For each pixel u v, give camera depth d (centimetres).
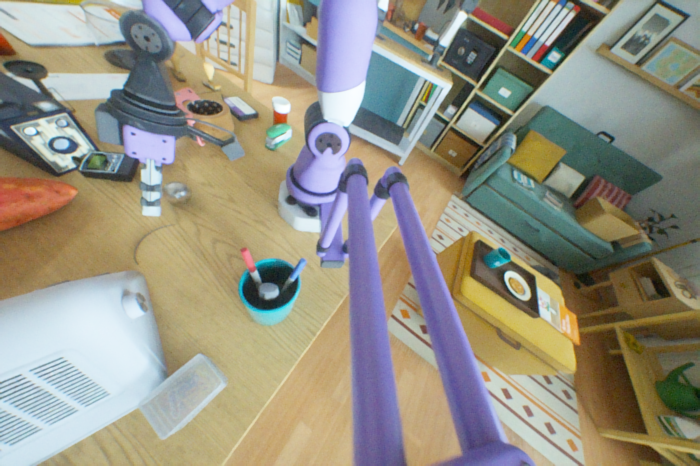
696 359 132.6
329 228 28.2
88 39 57.5
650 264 155.5
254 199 47.2
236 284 36.2
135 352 23.3
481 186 194.9
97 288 21.0
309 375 92.2
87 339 19.5
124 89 22.4
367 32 23.1
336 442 82.9
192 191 43.2
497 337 99.2
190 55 71.4
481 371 119.5
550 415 118.5
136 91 22.0
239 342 31.8
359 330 9.0
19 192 28.6
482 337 104.9
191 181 44.5
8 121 29.0
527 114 213.0
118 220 35.6
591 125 194.8
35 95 32.5
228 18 98.8
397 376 103.8
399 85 204.2
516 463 6.6
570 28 164.0
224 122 50.6
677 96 156.7
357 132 200.9
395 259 145.3
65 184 32.7
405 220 16.1
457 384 8.8
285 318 35.2
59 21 57.7
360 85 27.9
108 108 22.5
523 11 175.5
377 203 24.9
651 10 147.2
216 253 37.9
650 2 146.8
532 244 201.4
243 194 47.0
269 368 31.2
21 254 29.2
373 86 217.1
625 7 152.6
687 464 112.7
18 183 28.8
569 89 189.0
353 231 13.3
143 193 28.1
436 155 245.8
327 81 26.6
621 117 182.9
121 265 32.3
